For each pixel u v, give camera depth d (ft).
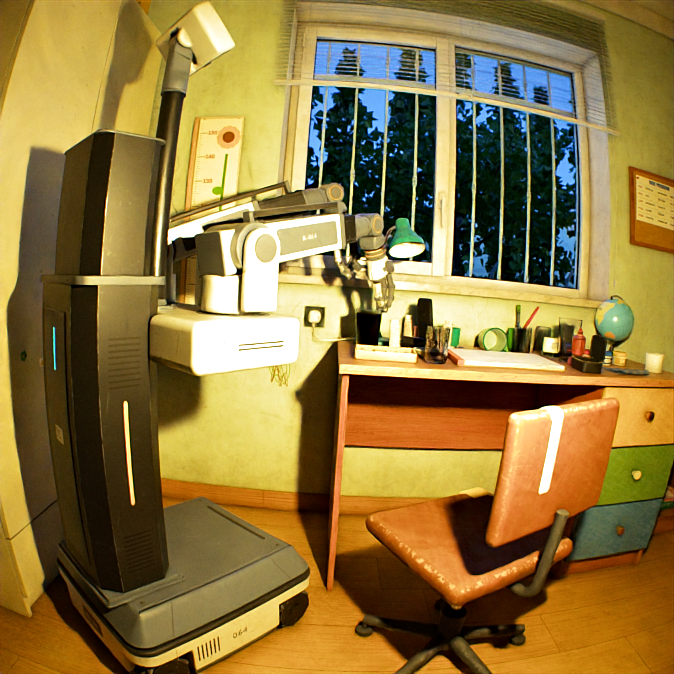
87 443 2.517
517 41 5.579
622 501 4.171
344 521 5.893
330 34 5.800
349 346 5.025
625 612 3.512
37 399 3.531
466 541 2.979
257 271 2.828
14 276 3.087
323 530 5.624
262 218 4.003
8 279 3.008
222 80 5.394
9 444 3.071
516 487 2.230
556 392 5.114
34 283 3.397
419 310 5.039
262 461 6.038
